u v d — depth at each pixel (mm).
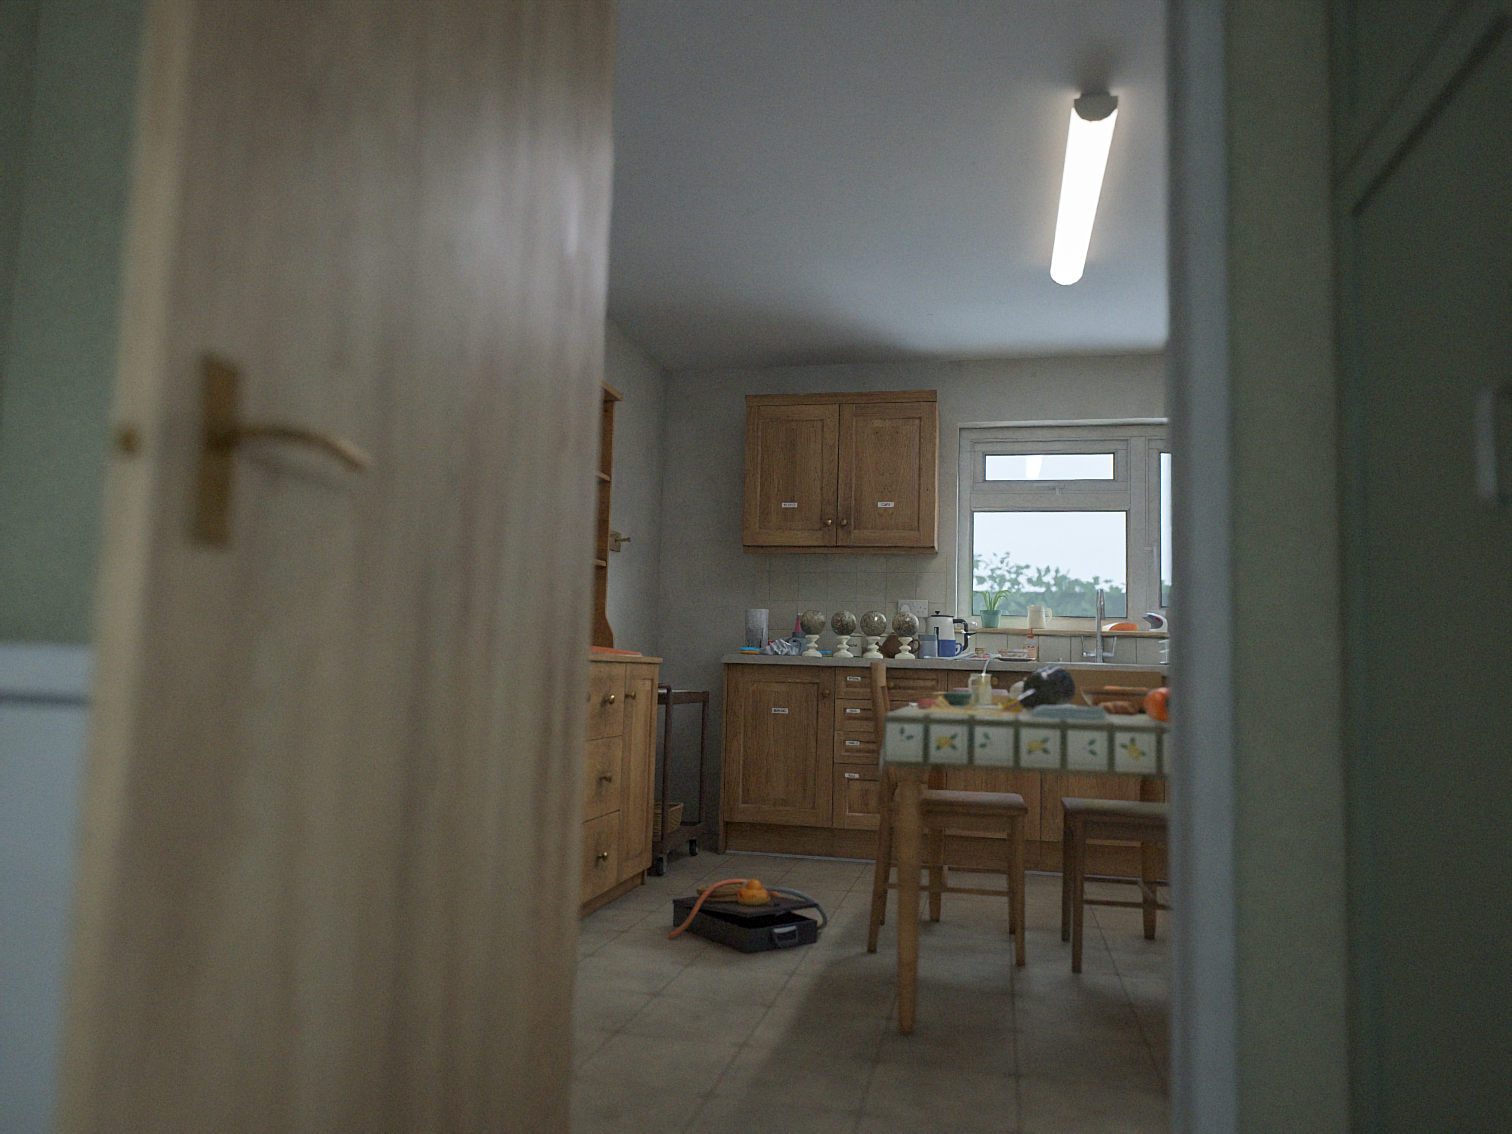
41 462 1915
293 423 950
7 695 1157
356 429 1044
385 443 1093
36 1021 1103
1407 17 1212
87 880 771
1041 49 2754
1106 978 3071
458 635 1245
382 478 1089
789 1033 2526
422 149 1158
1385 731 1262
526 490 1421
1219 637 1446
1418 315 1173
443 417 1207
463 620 1256
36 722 1139
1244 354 1487
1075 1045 2502
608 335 4957
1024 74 2870
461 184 1243
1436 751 1115
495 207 1327
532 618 1443
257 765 908
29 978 1110
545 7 1467
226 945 873
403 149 1122
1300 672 1433
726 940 3299
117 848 768
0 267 1939
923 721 2564
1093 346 5201
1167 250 1574
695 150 3347
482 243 1294
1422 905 1148
